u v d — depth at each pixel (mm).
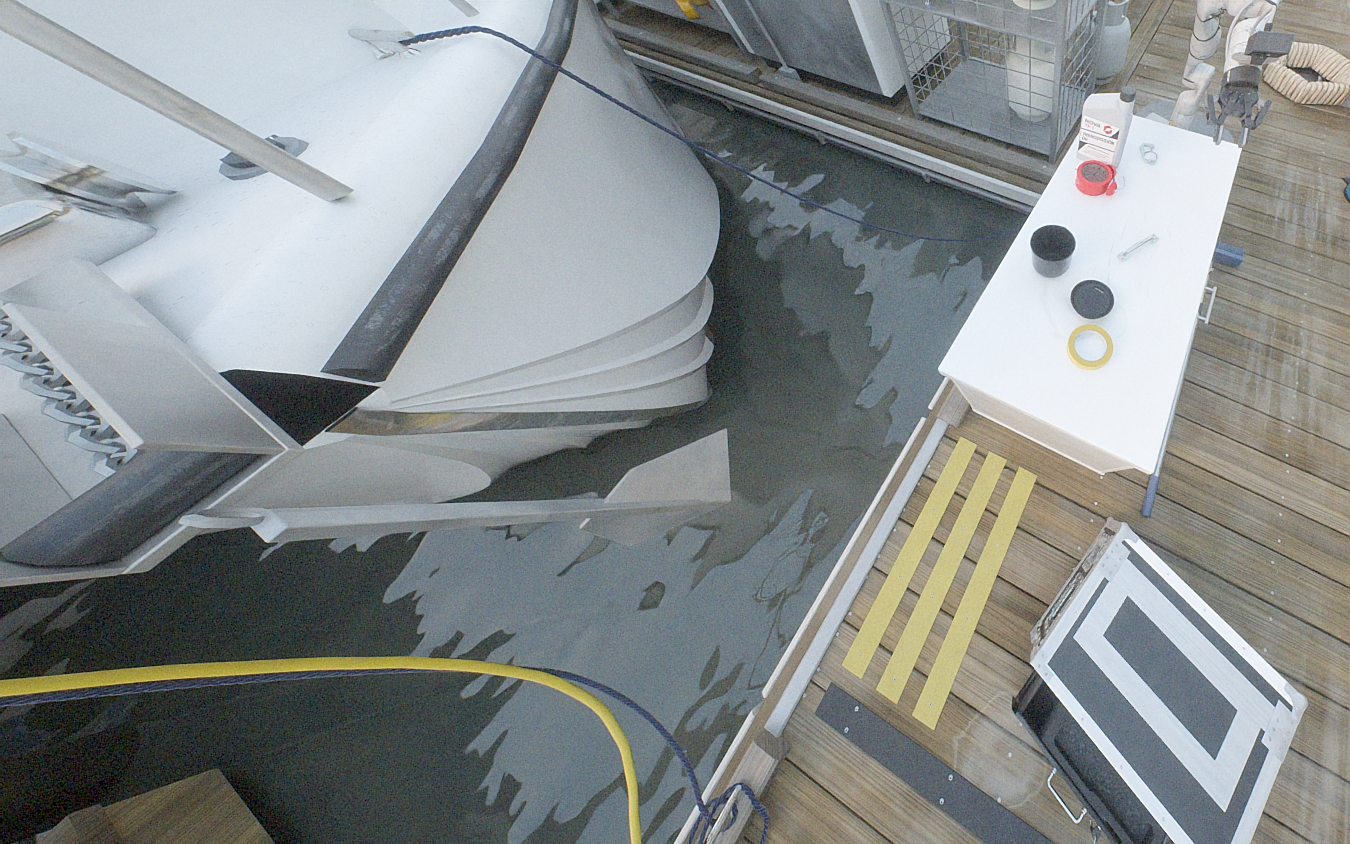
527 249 673
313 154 522
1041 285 982
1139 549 1011
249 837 1014
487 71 685
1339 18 2805
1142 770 818
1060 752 912
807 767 965
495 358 583
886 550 1190
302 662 633
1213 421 1387
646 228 1116
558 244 749
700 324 1391
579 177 858
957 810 929
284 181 493
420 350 488
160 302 389
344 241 452
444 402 513
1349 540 1209
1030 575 1161
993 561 1175
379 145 524
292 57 609
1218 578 1162
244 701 1319
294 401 723
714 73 2434
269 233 436
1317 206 1901
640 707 955
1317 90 2197
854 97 2314
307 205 459
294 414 728
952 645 1078
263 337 381
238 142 408
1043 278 992
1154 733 845
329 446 432
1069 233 932
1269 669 896
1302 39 2661
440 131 577
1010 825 918
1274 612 1120
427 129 567
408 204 515
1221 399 1426
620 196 1023
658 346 1060
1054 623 958
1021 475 1293
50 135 495
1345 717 1014
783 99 2306
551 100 803
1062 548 1195
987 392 847
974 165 2036
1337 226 1837
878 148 2229
